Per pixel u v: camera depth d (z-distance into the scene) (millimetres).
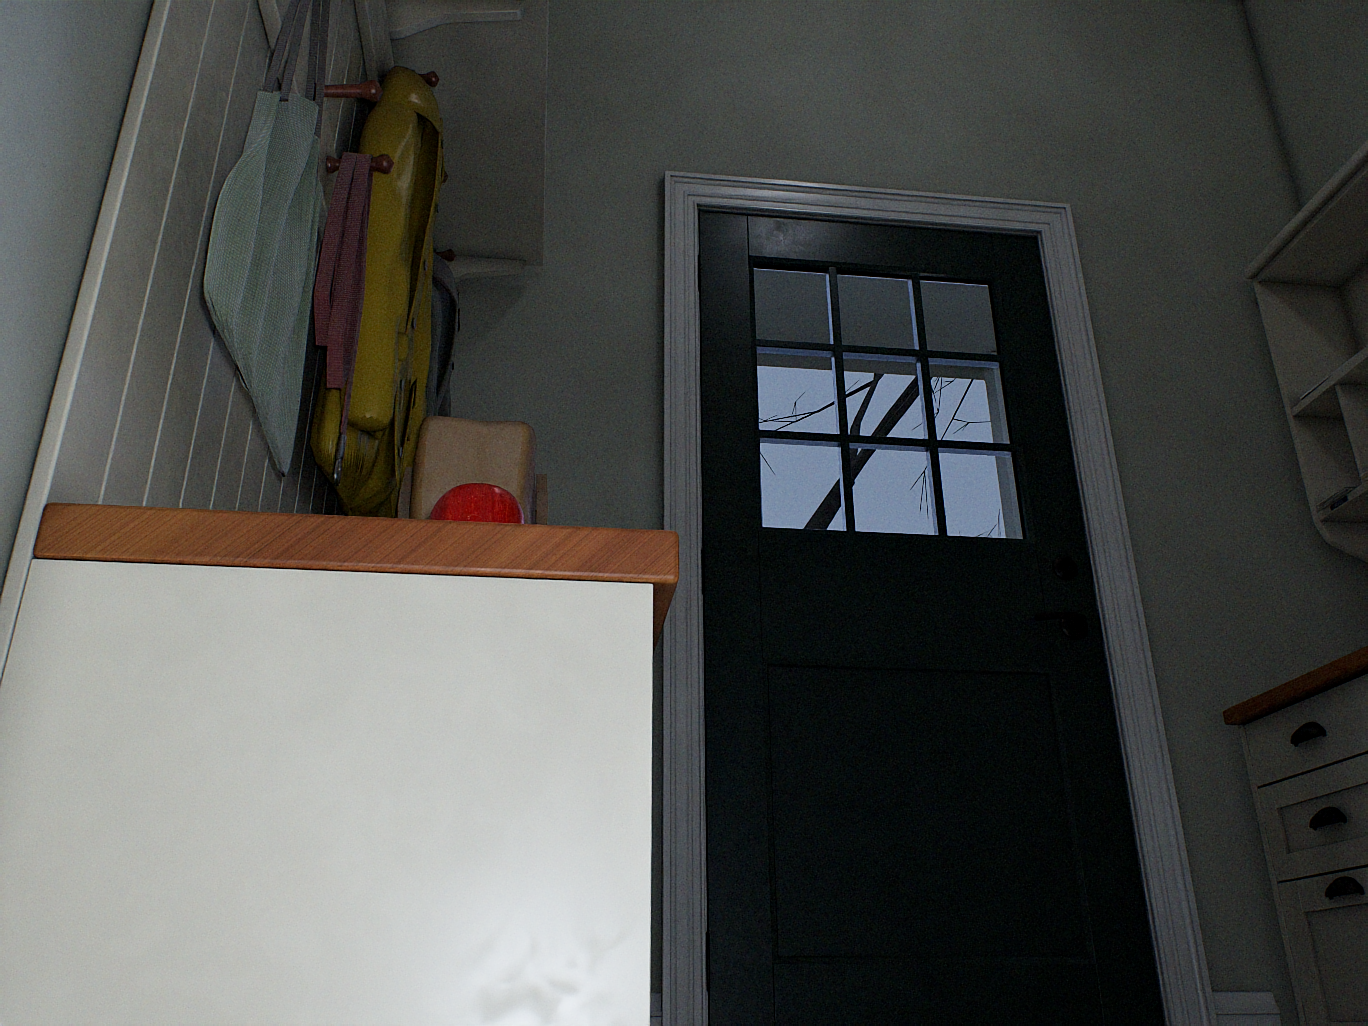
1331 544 2669
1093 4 3408
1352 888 2071
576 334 2707
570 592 773
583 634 762
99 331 830
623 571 780
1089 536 2655
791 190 2942
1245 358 2930
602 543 786
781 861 2280
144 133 900
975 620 2537
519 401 2614
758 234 2903
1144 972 2268
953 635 2515
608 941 685
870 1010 2175
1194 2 3469
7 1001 633
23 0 722
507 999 665
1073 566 2613
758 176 2975
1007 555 2614
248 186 943
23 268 739
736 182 2926
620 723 740
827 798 2343
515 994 667
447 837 698
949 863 2320
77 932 651
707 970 2161
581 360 2679
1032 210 3018
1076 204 3073
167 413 984
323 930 668
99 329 830
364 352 1500
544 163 2393
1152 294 2978
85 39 817
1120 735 2463
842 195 2959
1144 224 3075
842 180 3005
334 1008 652
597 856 704
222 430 1148
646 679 755
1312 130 3136
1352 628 2644
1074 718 2470
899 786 2373
